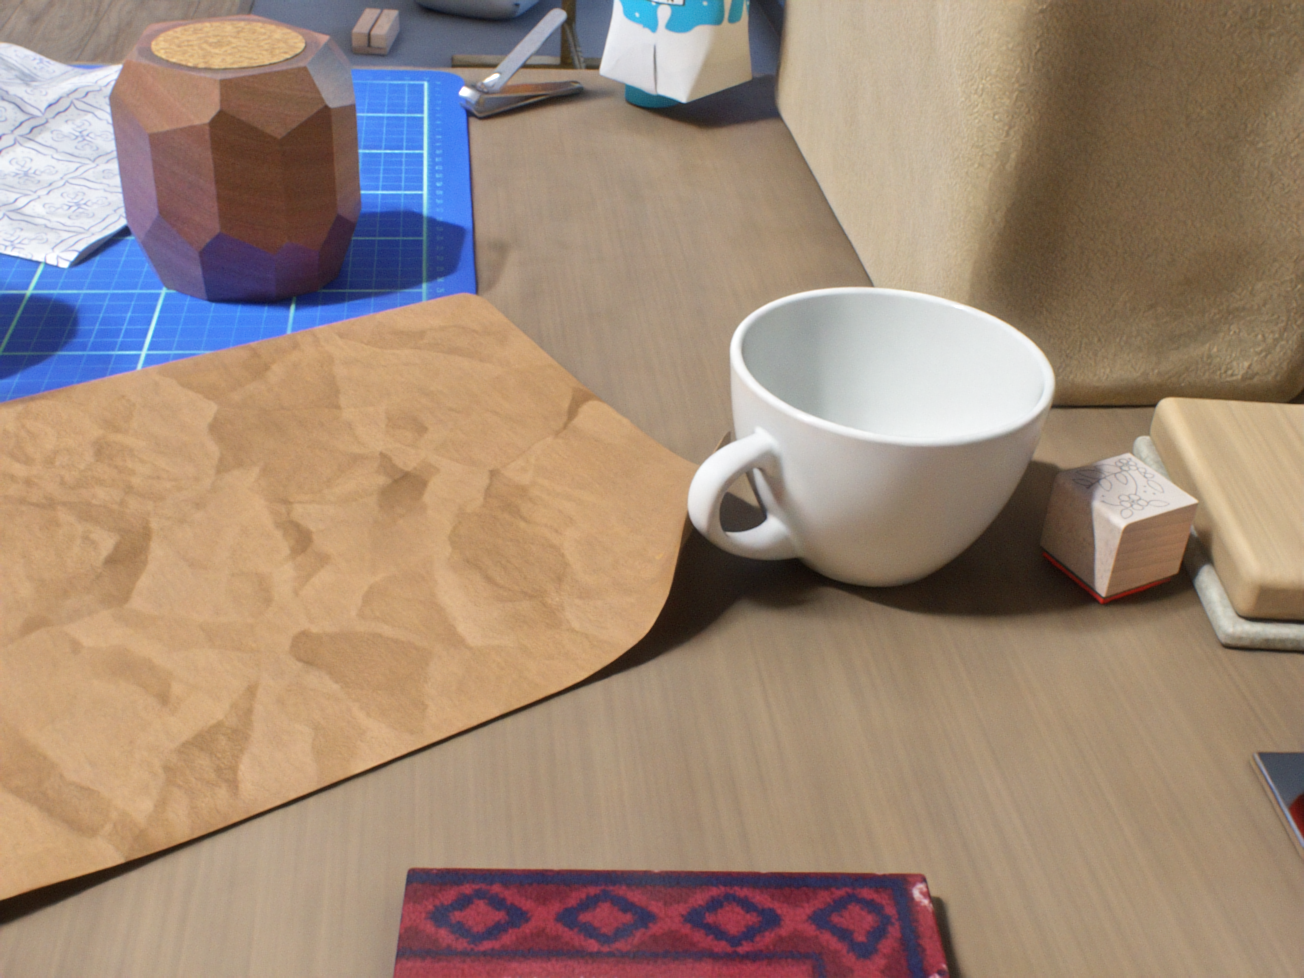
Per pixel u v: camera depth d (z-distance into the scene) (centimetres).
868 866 37.0
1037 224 52.2
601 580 45.7
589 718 40.9
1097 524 45.4
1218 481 47.7
